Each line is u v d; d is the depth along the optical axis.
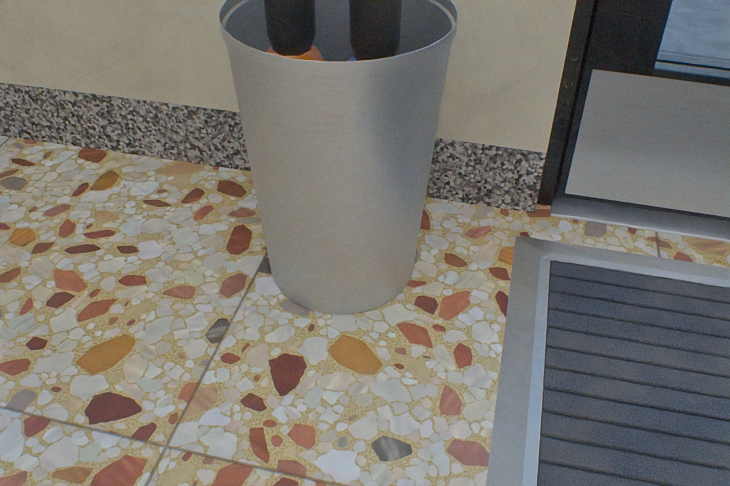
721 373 0.691
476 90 0.809
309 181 0.633
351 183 0.631
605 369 0.694
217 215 0.883
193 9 0.826
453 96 0.820
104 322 0.741
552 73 0.775
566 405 0.660
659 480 0.599
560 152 0.856
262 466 0.613
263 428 0.643
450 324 0.746
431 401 0.669
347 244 0.683
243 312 0.755
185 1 0.821
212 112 0.912
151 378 0.685
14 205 0.894
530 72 0.781
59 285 0.782
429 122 0.639
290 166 0.629
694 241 0.857
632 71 0.779
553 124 0.835
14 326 0.734
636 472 0.605
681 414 0.653
